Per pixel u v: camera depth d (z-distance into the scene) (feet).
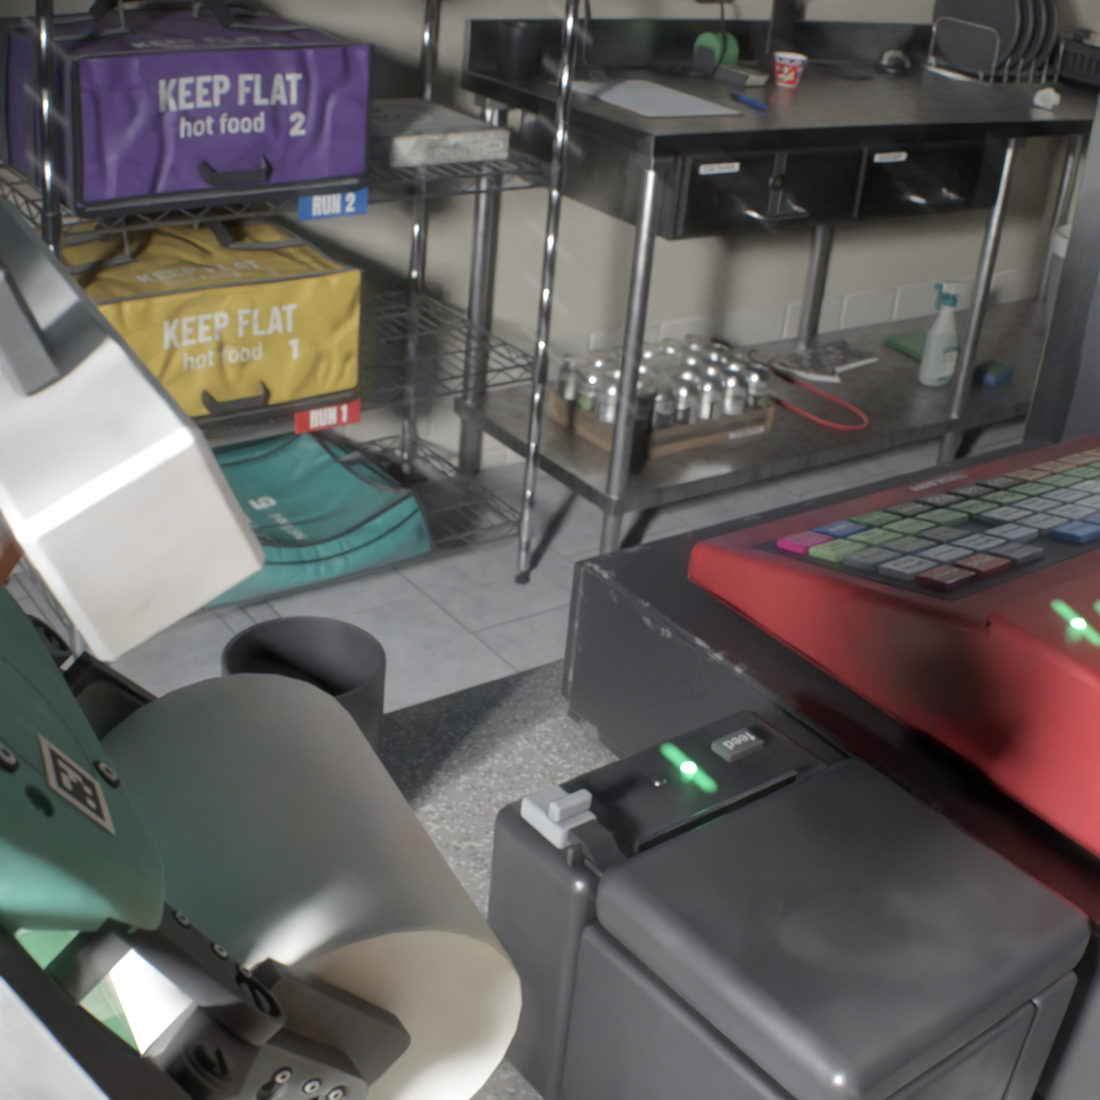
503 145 8.287
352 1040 0.818
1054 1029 1.805
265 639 2.446
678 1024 1.674
